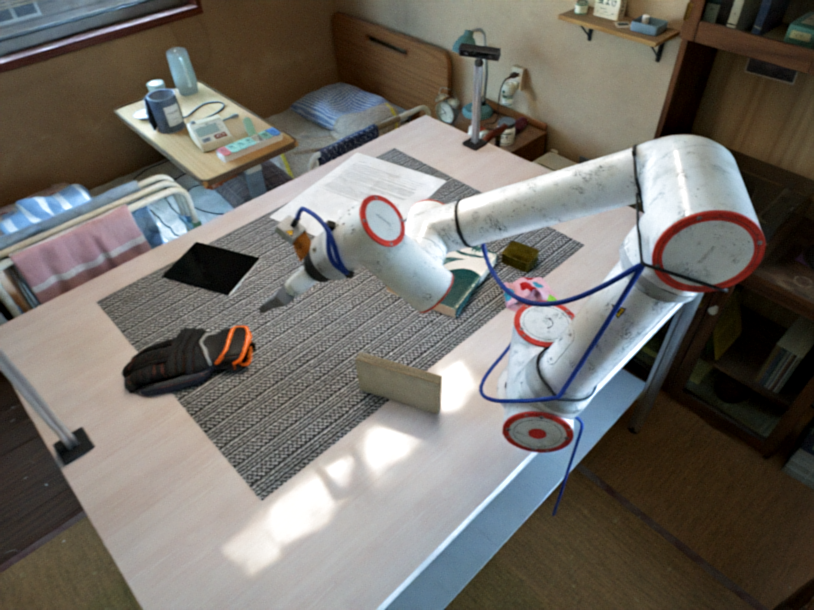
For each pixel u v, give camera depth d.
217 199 2.520
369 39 3.019
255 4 2.787
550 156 2.308
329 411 1.171
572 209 0.815
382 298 1.400
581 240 1.537
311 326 1.341
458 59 2.622
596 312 0.780
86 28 2.405
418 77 2.782
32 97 2.346
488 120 2.484
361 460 1.090
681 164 0.676
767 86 1.698
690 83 1.738
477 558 1.551
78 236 1.475
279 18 2.909
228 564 0.959
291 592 0.924
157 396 1.211
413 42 2.684
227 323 1.356
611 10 1.905
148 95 2.136
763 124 1.761
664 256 0.649
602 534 1.819
